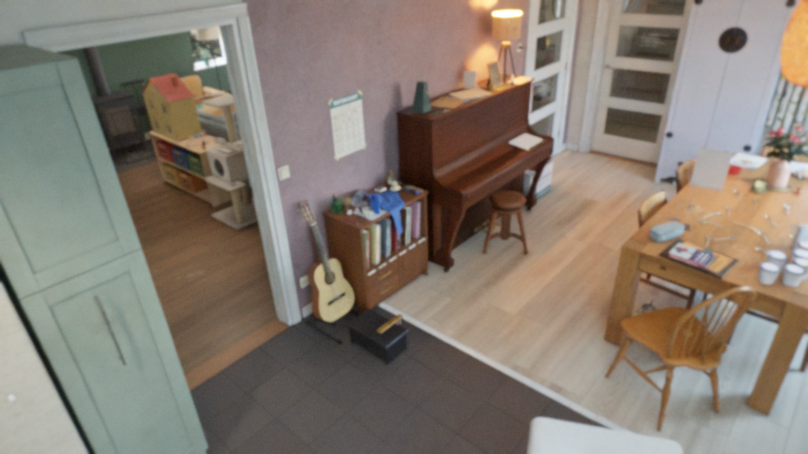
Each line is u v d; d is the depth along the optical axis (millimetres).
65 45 2260
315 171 3569
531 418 2990
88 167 1905
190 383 3362
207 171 5471
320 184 3640
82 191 1913
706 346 2806
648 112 5947
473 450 2822
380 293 3840
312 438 2941
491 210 4854
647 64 5756
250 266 4569
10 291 1953
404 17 3783
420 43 3998
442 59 4260
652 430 2881
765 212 3446
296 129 3340
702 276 2892
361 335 3490
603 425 2925
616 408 3024
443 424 2983
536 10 5159
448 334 3659
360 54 3566
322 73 3366
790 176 3911
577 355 3417
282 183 3383
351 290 3810
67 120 1810
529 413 3022
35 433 1998
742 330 3553
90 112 1849
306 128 3399
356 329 3498
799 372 3201
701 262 2898
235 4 2765
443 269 4342
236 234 5096
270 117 3164
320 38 3272
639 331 2932
